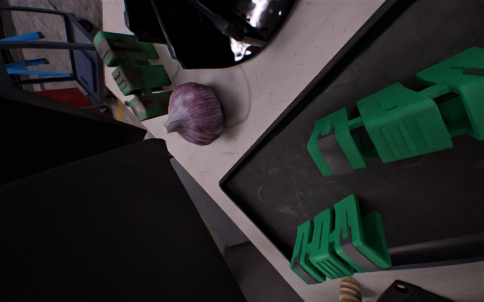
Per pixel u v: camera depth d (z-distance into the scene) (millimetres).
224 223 689
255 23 108
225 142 176
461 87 52
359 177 119
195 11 122
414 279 138
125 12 110
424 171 99
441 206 103
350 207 122
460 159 89
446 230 107
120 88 150
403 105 63
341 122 87
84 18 1613
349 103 102
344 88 100
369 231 117
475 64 57
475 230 100
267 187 169
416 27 77
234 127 160
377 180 114
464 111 68
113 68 215
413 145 62
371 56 88
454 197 98
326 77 100
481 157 85
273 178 159
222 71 140
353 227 106
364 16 86
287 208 168
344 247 102
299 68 110
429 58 79
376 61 88
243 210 189
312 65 106
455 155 90
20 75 3493
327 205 143
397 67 85
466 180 92
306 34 101
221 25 83
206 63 128
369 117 72
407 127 62
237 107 148
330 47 98
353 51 90
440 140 59
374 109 77
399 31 80
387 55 85
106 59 142
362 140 108
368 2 83
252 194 185
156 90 180
